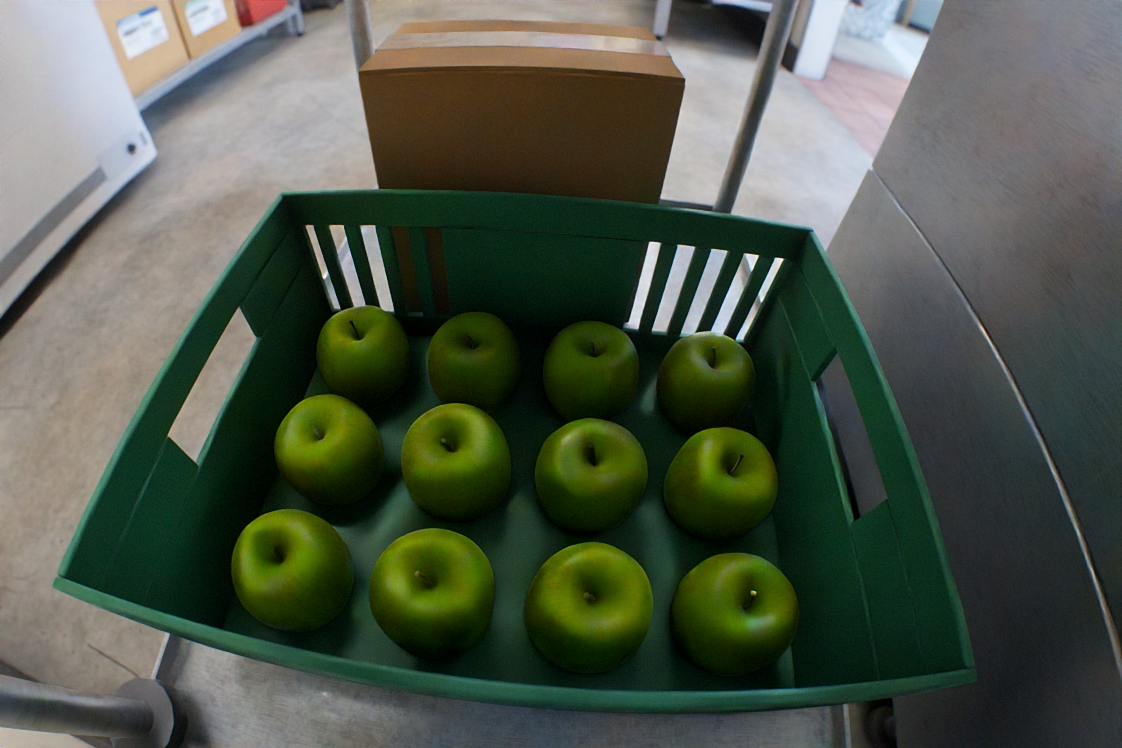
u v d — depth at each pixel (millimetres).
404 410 396
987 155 266
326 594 263
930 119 326
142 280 777
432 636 241
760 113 462
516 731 272
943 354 327
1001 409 261
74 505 509
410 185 368
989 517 261
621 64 298
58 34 649
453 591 252
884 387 223
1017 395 248
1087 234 187
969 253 296
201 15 1250
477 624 254
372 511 343
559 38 336
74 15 668
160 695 241
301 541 265
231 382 631
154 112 1359
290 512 279
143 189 999
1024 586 218
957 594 156
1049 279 220
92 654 404
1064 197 201
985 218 276
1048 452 218
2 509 497
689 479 299
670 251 342
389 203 333
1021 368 245
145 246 844
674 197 908
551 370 359
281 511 280
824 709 266
